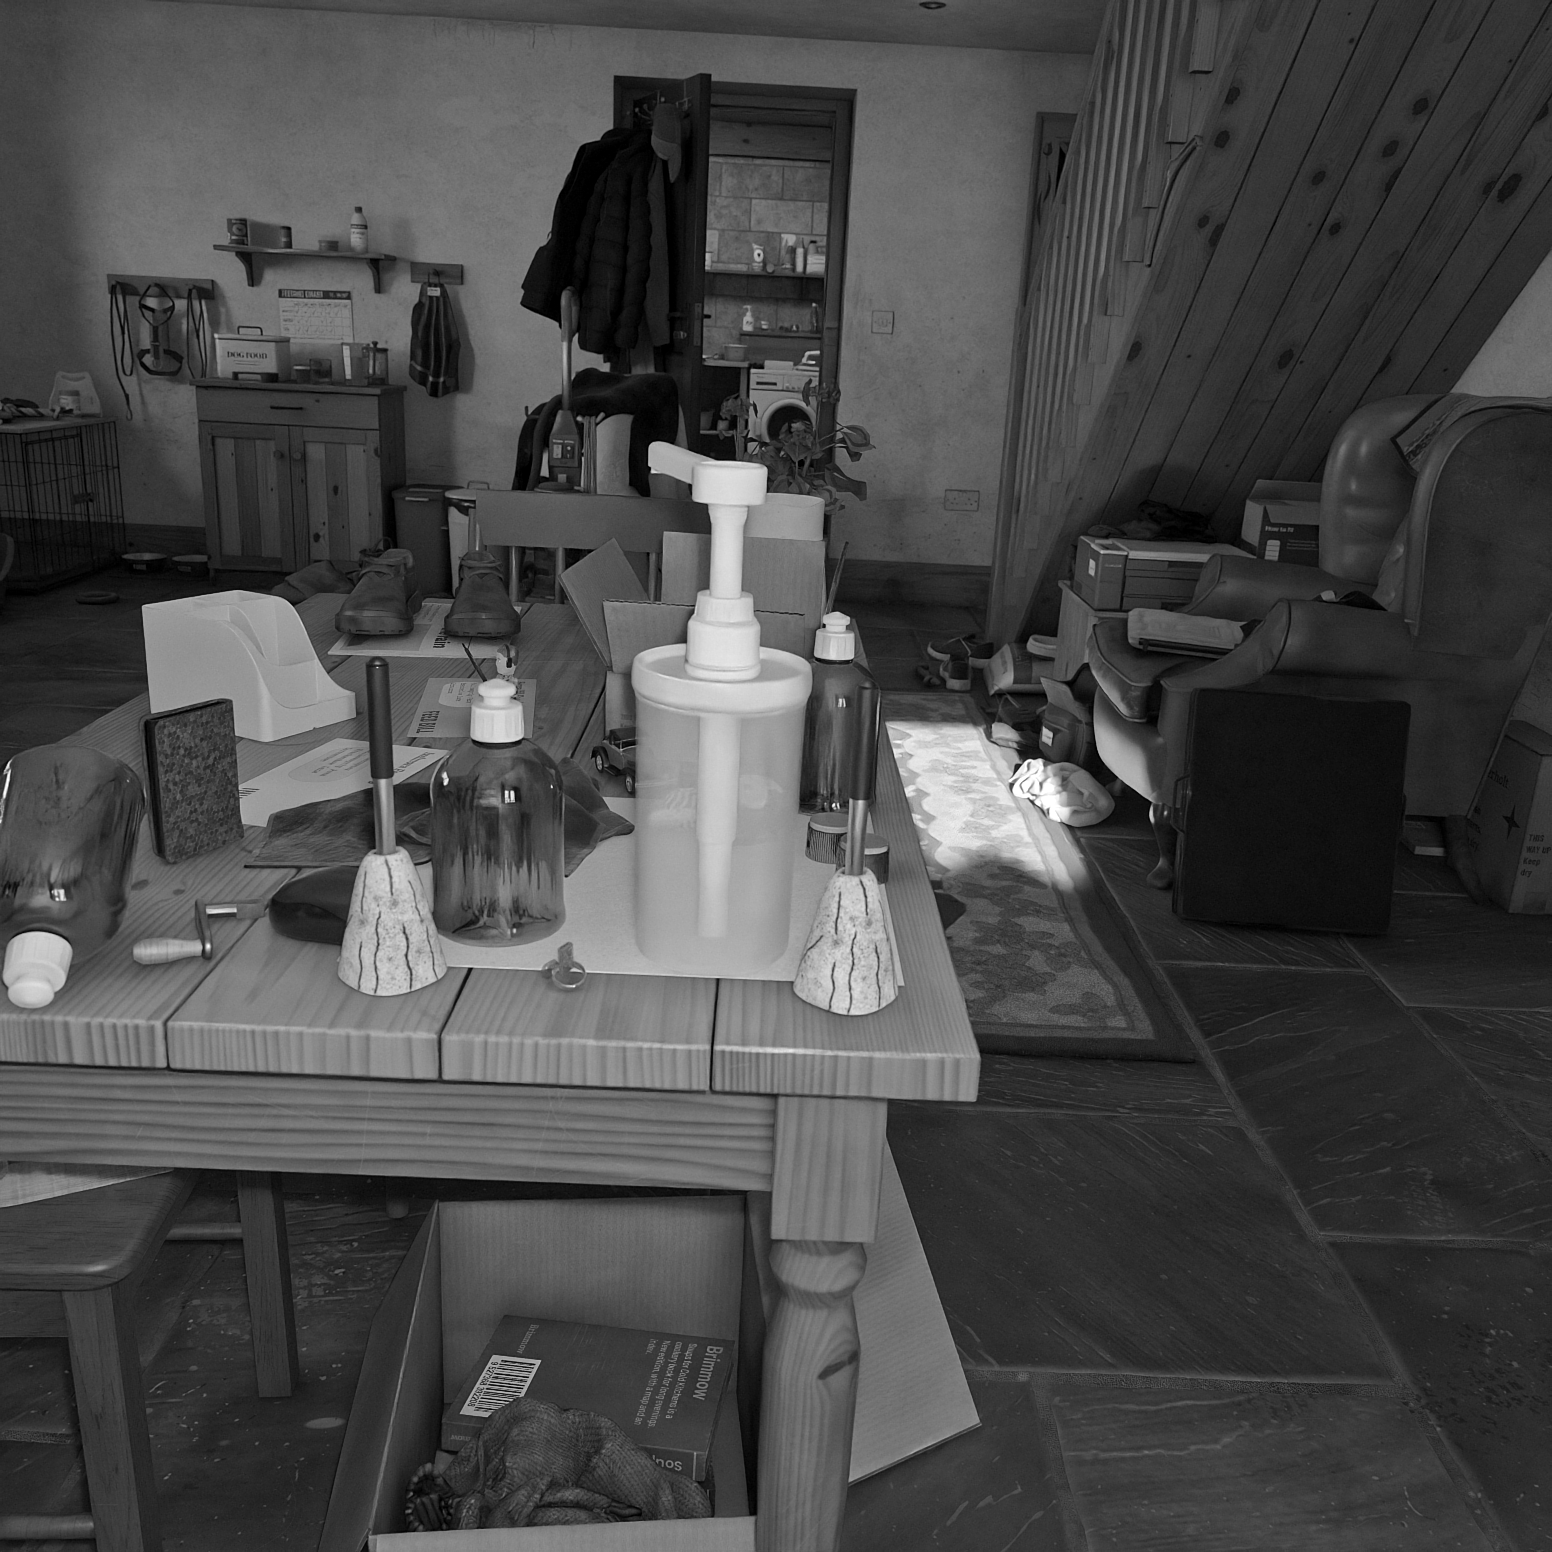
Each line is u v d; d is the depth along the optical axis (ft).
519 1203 4.725
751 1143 2.706
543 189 18.747
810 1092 2.471
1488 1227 6.300
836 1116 2.645
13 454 19.735
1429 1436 5.059
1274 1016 8.204
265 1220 4.716
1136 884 10.117
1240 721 9.250
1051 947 8.880
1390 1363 5.418
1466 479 9.132
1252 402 12.251
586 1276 4.840
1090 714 12.173
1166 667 9.859
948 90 18.418
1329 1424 5.080
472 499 17.879
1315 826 9.262
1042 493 14.420
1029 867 10.221
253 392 18.176
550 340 19.322
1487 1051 7.919
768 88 18.731
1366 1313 5.696
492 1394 4.381
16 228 18.852
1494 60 9.147
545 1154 2.711
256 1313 4.827
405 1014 2.496
